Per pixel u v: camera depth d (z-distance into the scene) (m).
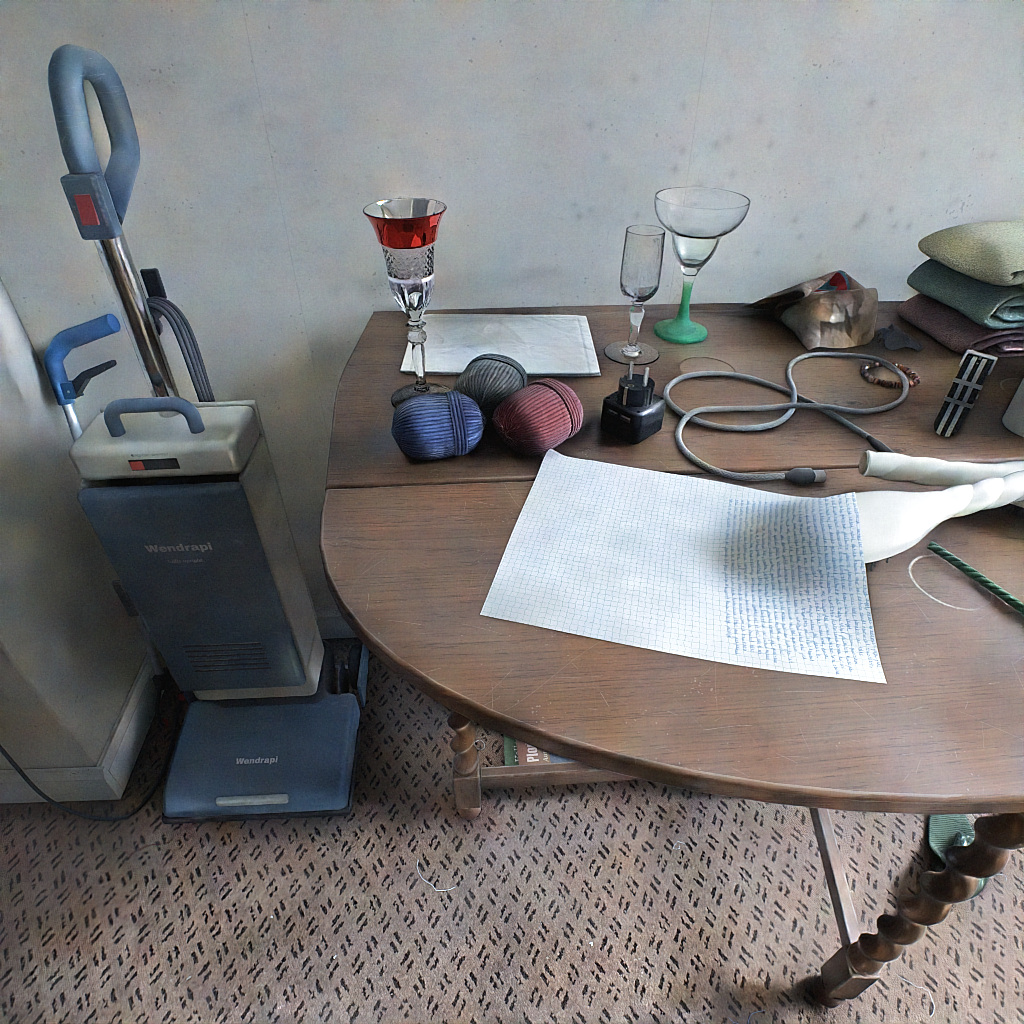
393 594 0.488
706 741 0.391
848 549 0.472
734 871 1.018
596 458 0.629
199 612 0.916
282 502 0.958
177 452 0.773
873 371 0.778
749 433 0.665
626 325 0.883
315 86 0.779
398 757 1.178
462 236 0.906
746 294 0.987
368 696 1.281
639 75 0.795
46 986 0.885
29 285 0.902
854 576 0.467
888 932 0.706
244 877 1.010
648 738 0.393
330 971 0.910
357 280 0.934
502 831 1.071
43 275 0.895
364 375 0.767
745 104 0.822
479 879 1.011
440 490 0.589
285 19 0.734
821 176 0.884
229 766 1.077
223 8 0.723
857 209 0.915
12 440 0.905
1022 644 0.447
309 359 1.006
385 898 0.988
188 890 0.993
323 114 0.799
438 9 0.739
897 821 1.077
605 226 0.910
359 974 0.907
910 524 0.482
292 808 1.056
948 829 1.060
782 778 0.372
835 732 0.395
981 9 0.766
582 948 0.934
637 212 0.900
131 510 0.795
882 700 0.413
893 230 0.937
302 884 1.003
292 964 0.916
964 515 0.510
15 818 1.077
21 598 0.910
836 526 0.479
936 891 0.627
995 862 0.571
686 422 0.682
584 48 0.774
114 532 0.815
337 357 1.008
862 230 0.935
